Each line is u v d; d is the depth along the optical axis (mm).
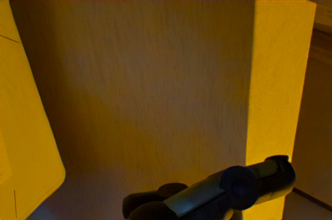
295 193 1409
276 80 678
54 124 1017
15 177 838
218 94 661
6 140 786
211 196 209
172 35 642
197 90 682
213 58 624
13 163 820
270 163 225
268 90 669
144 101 774
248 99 633
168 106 745
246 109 647
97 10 701
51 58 859
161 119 777
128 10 662
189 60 653
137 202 250
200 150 768
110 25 705
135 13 658
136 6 648
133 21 670
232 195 213
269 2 557
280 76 685
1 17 681
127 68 746
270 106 702
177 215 202
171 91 718
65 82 883
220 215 210
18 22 849
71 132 994
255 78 615
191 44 632
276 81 680
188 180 844
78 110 919
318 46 1665
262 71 624
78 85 862
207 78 654
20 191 862
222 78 637
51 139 877
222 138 716
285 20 616
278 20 599
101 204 1136
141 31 673
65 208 1296
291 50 678
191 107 713
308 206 1383
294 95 771
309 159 1439
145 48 691
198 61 644
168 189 255
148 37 673
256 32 562
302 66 745
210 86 661
